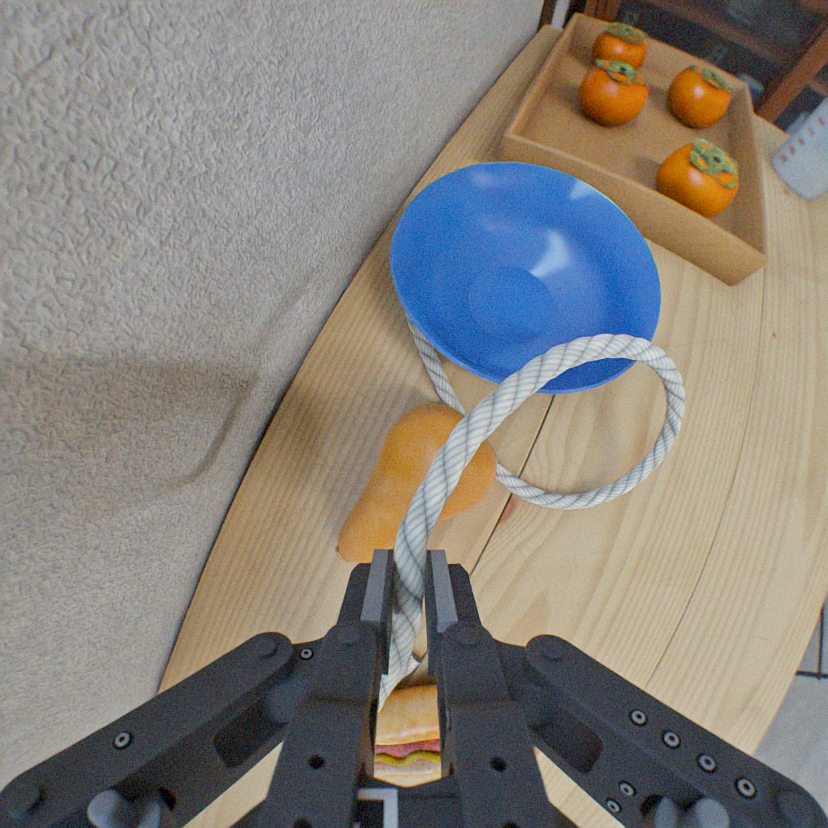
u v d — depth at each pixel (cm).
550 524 20.5
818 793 62.7
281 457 22.4
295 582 21.0
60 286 6.9
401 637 9.7
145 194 7.9
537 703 5.4
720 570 18.8
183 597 21.0
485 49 22.1
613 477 20.6
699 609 18.5
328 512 21.6
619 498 20.4
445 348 16.0
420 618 10.0
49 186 5.3
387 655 7.3
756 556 18.6
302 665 6.0
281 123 10.9
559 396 21.7
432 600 7.9
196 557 21.0
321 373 23.1
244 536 21.7
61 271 6.7
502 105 26.6
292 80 9.9
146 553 15.5
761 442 19.9
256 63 8.1
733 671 17.3
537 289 22.1
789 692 76.6
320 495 21.8
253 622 20.7
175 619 20.8
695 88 20.1
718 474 19.9
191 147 8.3
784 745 71.9
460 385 22.3
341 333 23.4
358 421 22.4
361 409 22.5
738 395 20.7
